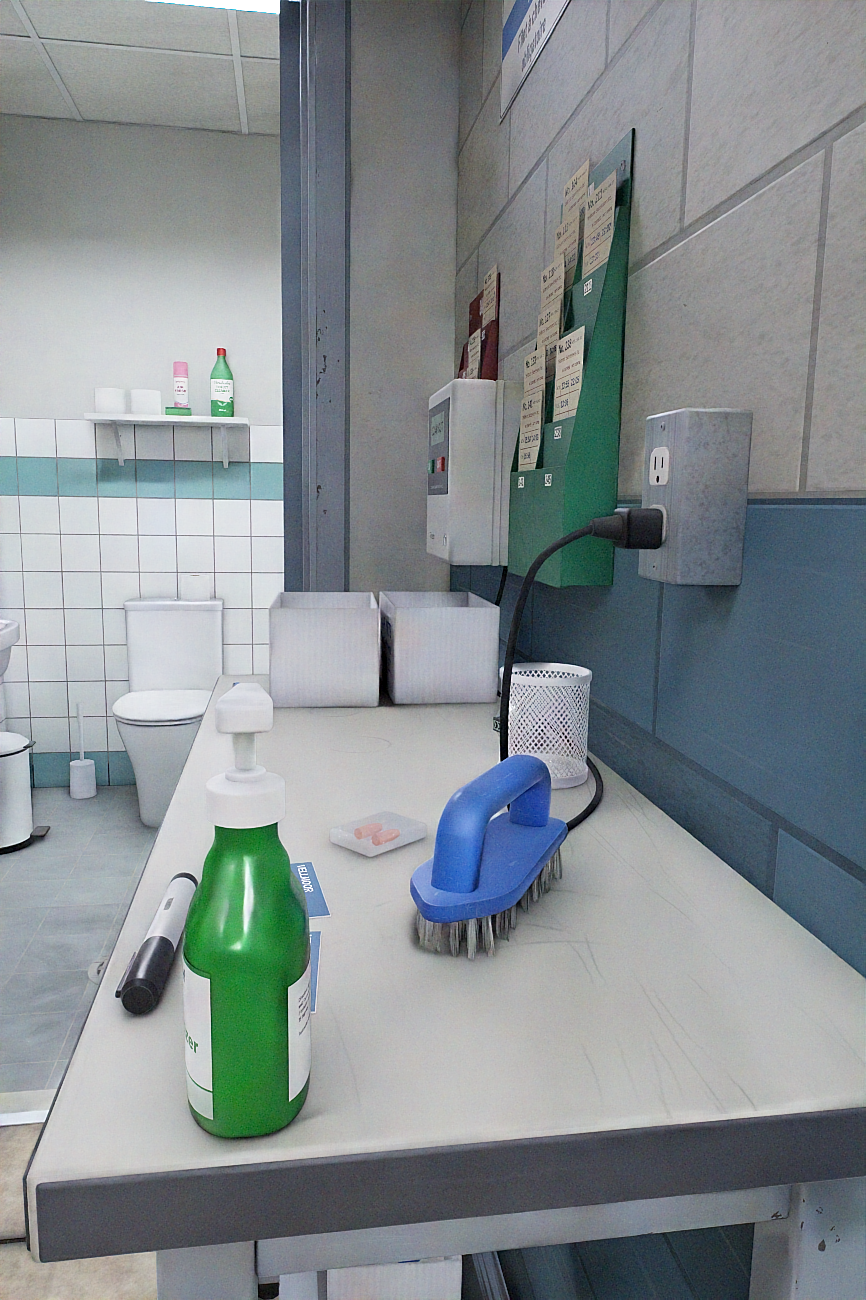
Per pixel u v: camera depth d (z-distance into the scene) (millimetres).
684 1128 372
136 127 3513
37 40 2868
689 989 472
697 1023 441
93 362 3621
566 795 786
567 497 848
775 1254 449
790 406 562
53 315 3572
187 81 3141
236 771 365
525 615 1191
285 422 1779
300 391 1769
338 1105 377
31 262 3531
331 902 568
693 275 694
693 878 614
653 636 775
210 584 3820
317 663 1097
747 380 614
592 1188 369
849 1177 389
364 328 1648
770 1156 380
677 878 614
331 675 1101
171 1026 431
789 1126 379
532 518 959
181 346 3661
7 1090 1879
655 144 763
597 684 916
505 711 632
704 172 674
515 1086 391
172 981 471
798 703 556
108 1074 394
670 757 743
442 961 497
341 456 1666
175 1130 360
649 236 777
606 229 845
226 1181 344
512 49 1229
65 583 3730
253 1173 345
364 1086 389
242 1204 347
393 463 1694
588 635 942
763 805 599
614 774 851
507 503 1116
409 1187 357
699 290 684
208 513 3773
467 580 1572
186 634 3664
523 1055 413
